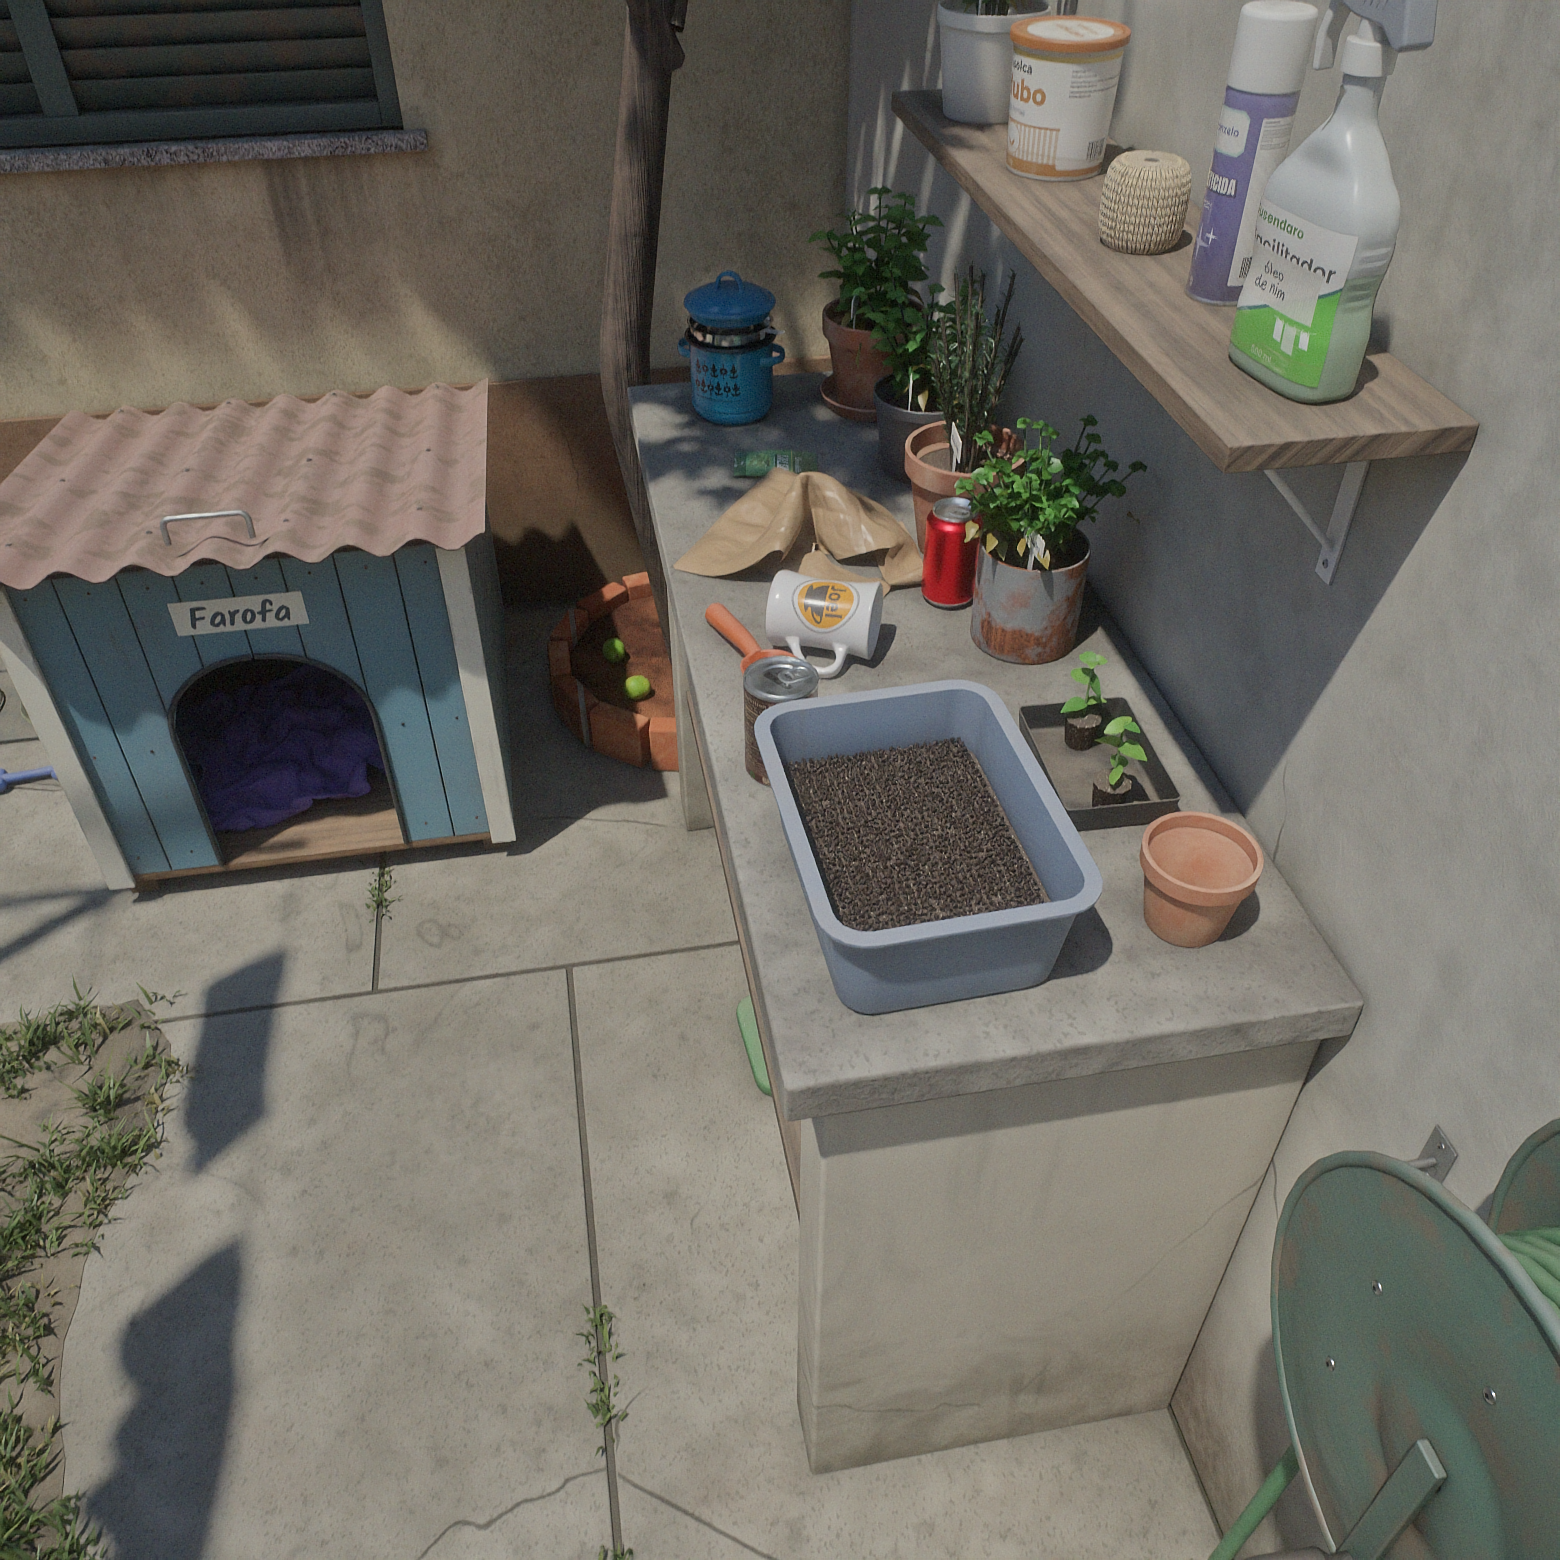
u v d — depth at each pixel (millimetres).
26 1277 1879
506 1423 1725
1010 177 1359
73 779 2220
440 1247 1913
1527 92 859
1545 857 926
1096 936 1217
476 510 2063
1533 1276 749
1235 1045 1166
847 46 2539
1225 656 1351
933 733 1329
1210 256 1079
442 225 2616
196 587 2050
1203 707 1412
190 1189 1986
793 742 1298
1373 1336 808
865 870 1191
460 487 2211
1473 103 908
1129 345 1046
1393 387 979
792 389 2099
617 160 2062
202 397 2748
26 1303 1848
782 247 2762
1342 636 1140
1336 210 878
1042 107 1305
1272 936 1216
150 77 2436
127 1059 2150
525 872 2492
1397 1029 1128
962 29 1439
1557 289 853
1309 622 1188
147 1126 2068
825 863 1199
